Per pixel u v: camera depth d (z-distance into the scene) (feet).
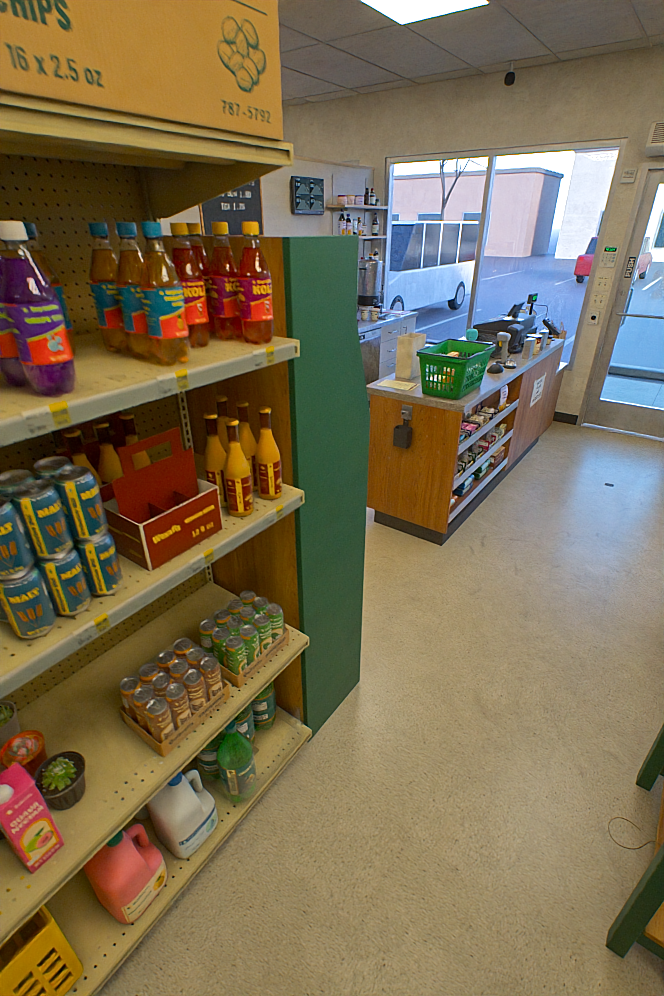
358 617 6.272
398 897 4.725
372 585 8.808
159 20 2.168
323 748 6.071
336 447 4.678
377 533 10.289
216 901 4.701
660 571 9.141
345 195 14.693
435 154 15.134
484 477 11.092
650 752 5.441
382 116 15.514
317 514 4.748
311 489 4.536
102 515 2.815
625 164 12.573
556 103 12.894
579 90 12.527
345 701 6.668
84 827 3.433
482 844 5.127
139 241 3.951
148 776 3.750
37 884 3.138
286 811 5.420
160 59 2.218
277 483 3.995
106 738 4.016
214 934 4.482
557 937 4.457
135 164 3.291
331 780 5.721
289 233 14.044
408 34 10.724
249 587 5.502
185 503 3.290
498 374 10.090
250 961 4.317
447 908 4.648
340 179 15.123
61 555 2.681
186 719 3.989
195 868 4.531
